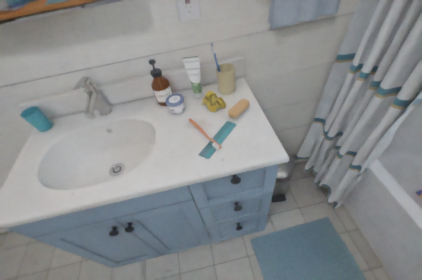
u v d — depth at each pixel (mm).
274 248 1207
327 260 1139
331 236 1216
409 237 877
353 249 1165
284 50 874
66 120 852
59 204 600
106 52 744
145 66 809
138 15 680
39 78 772
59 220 666
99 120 827
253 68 909
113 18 672
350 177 1036
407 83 656
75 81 799
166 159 660
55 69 753
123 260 1116
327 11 712
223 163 624
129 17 679
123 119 821
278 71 946
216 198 778
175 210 776
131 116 820
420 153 1330
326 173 1225
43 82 778
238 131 701
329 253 1158
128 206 686
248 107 772
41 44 687
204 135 707
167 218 833
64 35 681
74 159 846
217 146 651
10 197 636
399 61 662
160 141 713
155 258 1256
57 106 837
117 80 829
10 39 660
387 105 801
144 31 718
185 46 783
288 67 940
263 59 886
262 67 914
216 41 796
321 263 1135
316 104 1156
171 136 723
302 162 1564
